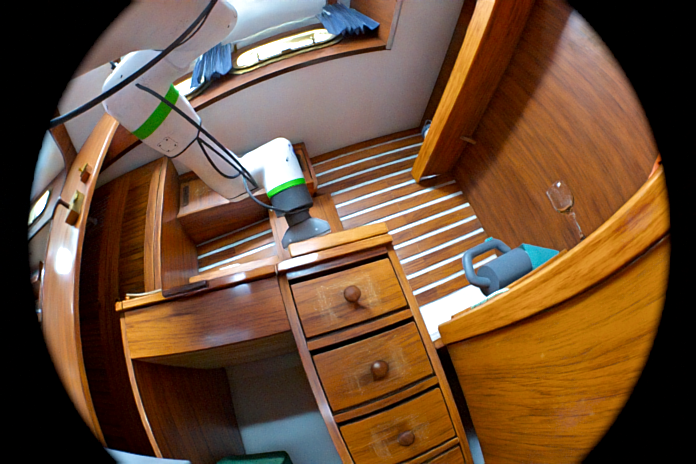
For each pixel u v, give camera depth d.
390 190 1.143
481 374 0.324
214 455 0.435
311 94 0.927
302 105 0.962
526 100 0.617
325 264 0.465
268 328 0.402
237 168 0.555
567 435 0.138
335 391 0.369
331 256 0.461
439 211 1.085
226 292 0.419
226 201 0.958
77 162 0.607
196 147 0.464
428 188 1.139
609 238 0.117
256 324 0.402
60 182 0.710
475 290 0.946
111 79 0.214
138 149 0.761
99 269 0.609
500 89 0.704
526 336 0.232
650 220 0.073
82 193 0.342
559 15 0.296
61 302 0.270
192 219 0.949
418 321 0.437
